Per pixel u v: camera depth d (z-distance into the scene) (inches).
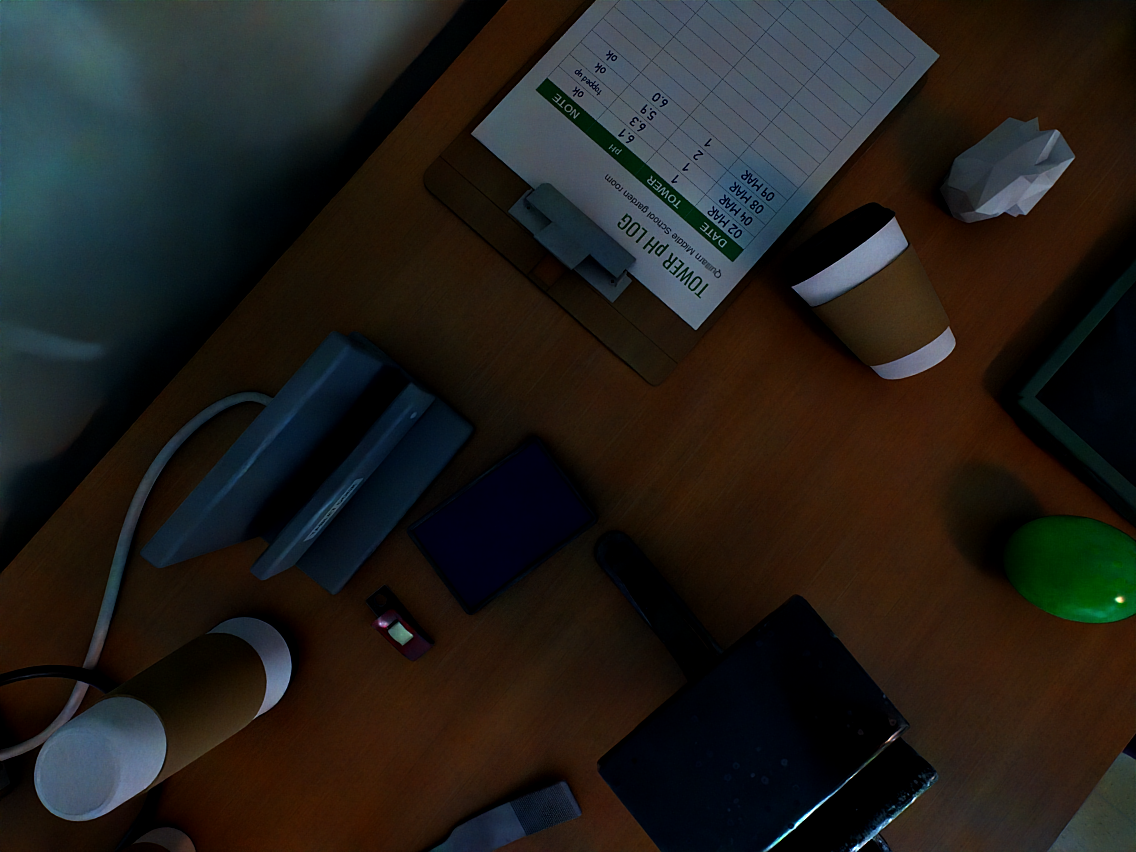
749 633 6.57
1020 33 12.54
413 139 12.00
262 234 13.04
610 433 11.89
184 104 9.29
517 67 12.14
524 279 11.96
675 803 6.35
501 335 11.90
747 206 12.01
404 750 11.50
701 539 11.86
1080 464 11.76
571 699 11.64
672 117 12.04
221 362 11.69
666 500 11.87
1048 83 12.51
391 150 11.98
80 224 9.23
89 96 8.03
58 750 7.31
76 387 11.57
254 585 11.53
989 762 11.87
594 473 11.84
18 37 6.92
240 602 11.51
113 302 10.87
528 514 11.24
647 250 11.91
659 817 6.34
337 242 11.86
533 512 11.25
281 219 13.23
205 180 10.68
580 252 11.30
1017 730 11.92
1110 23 12.62
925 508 12.04
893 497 12.03
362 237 11.88
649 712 11.68
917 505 12.04
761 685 6.45
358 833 11.40
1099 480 11.74
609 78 12.03
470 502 11.21
